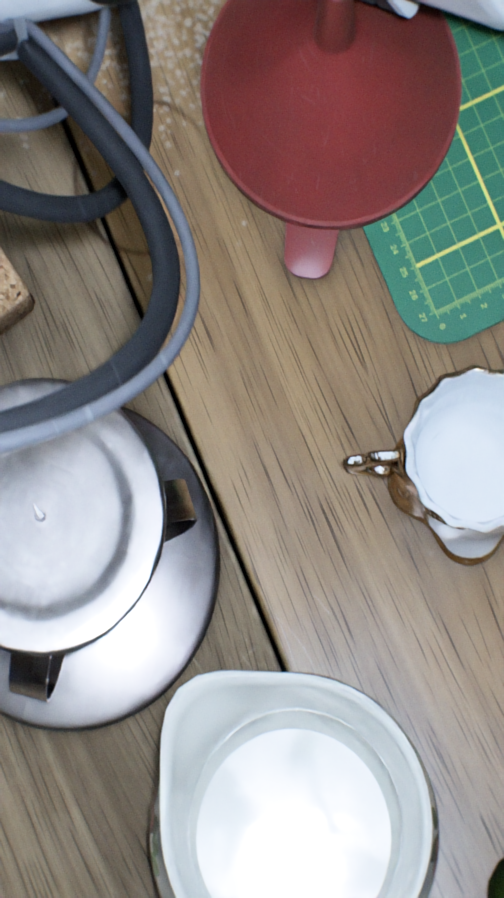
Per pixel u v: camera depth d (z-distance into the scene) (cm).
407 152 105.0
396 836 101.9
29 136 107.9
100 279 106.9
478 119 107.4
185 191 107.4
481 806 103.3
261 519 105.3
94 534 91.9
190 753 88.5
